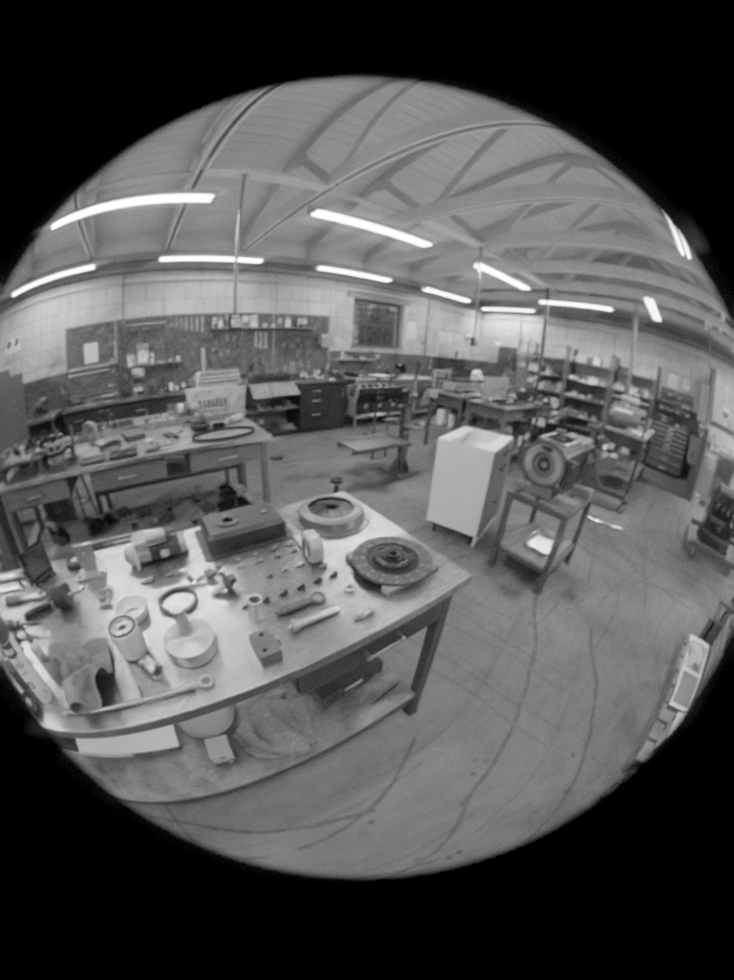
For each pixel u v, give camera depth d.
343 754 1.066
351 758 1.049
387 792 0.900
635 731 0.882
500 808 0.755
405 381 6.181
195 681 0.554
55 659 0.420
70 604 0.632
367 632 0.732
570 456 1.748
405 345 6.759
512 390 5.585
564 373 6.059
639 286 4.432
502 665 1.497
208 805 0.728
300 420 5.310
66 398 3.221
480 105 1.440
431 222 2.973
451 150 2.544
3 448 1.423
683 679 0.914
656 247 1.758
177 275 3.832
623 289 3.785
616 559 2.344
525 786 0.834
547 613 1.838
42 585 0.678
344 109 1.742
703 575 1.923
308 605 0.805
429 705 1.301
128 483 1.740
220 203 3.185
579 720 1.095
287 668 0.621
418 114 1.869
